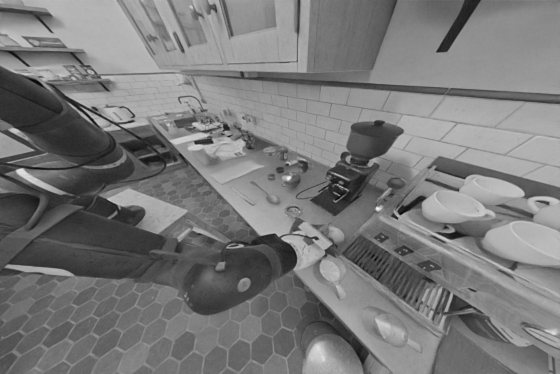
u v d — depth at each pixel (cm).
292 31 30.0
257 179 85.6
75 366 81.1
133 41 152.3
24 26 117.3
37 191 19.3
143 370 79.8
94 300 104.0
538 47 28.8
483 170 36.5
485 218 21.8
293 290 107.4
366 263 43.0
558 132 32.6
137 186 202.8
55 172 38.0
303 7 26.3
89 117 30.2
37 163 145.7
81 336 90.1
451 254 20.8
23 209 16.7
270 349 85.2
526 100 32.7
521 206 27.3
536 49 29.0
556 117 31.7
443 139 46.7
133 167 50.0
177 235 143.4
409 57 41.2
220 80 119.1
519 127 35.6
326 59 34.5
